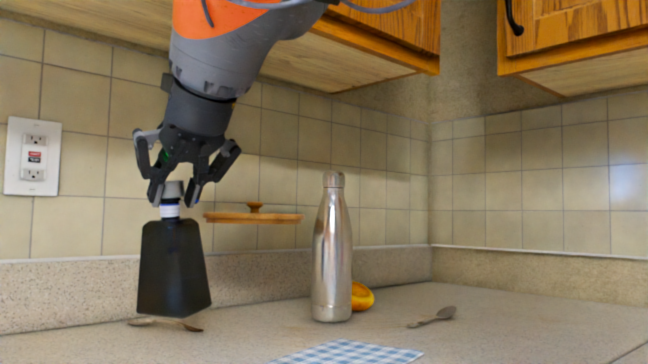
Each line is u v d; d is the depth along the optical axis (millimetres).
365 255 1211
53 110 757
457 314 911
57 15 740
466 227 1328
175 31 526
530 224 1202
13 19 725
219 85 540
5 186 704
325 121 1153
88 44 796
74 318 754
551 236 1164
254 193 1007
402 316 882
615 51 816
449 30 1422
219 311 898
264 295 999
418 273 1356
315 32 757
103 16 740
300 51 880
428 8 913
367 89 1274
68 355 601
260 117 1025
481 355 635
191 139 604
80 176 779
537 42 890
